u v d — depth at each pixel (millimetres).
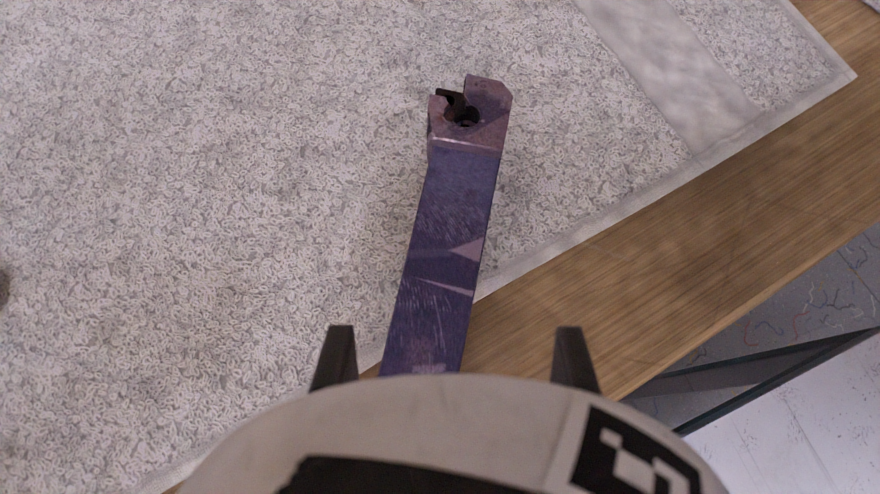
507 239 220
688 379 656
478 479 51
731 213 232
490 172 201
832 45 262
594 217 225
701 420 372
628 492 52
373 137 233
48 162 224
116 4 250
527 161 231
